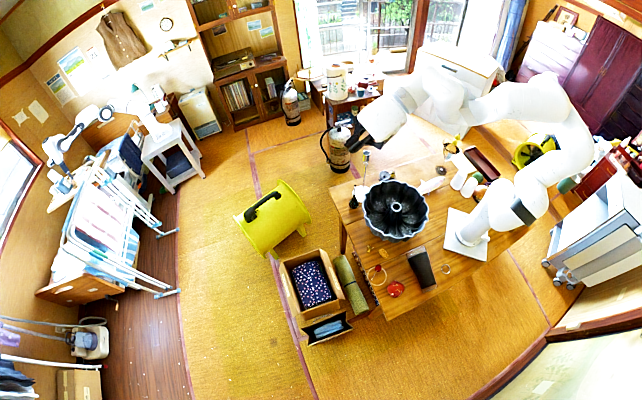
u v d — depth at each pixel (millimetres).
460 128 2042
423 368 1065
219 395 1025
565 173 361
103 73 1446
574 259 933
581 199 1521
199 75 2032
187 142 2192
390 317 675
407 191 871
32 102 978
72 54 1105
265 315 1333
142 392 969
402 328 1225
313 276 1296
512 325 1101
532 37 2367
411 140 2145
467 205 888
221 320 1316
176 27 1522
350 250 1556
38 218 1037
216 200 1893
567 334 799
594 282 827
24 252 825
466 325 1171
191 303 1381
